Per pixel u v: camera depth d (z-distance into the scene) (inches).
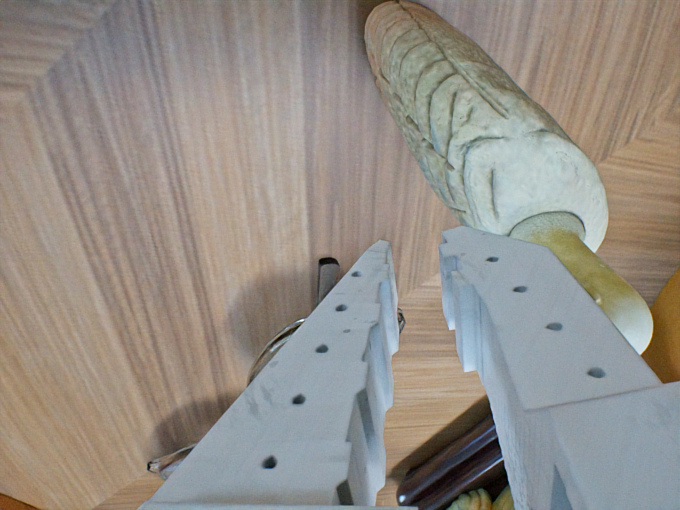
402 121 5.09
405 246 8.15
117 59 5.50
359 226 7.68
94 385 8.46
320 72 6.10
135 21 5.31
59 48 5.29
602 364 2.78
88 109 5.75
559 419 2.10
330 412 2.85
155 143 6.17
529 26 6.34
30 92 5.48
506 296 3.40
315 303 8.47
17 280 6.89
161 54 5.57
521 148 4.34
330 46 5.94
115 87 5.67
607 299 4.07
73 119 5.77
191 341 8.35
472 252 3.91
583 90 7.10
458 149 4.49
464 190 4.68
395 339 4.12
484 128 4.36
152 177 6.43
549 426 2.14
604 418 2.07
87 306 7.43
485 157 4.38
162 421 9.44
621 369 2.73
